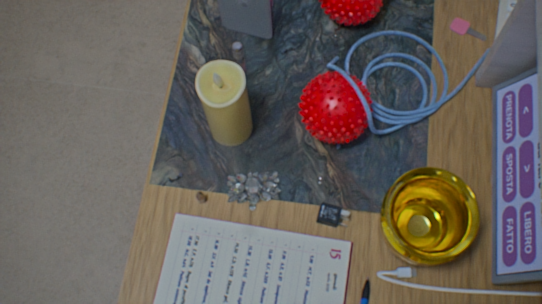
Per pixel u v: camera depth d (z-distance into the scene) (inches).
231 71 28.04
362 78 33.03
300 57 33.76
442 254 26.20
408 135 31.84
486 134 31.85
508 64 30.44
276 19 34.73
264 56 33.83
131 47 68.69
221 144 31.88
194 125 32.33
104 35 69.37
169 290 28.69
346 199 30.59
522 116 29.33
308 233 30.06
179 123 32.39
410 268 29.09
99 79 67.22
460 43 33.96
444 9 34.83
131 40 69.04
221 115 28.24
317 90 29.56
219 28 34.59
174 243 29.57
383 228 27.40
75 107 65.98
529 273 26.33
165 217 30.53
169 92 33.20
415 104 32.51
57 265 59.48
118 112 65.64
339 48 33.92
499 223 28.67
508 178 28.96
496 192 29.43
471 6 34.87
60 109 65.93
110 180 62.71
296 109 32.55
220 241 29.56
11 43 69.24
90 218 61.22
